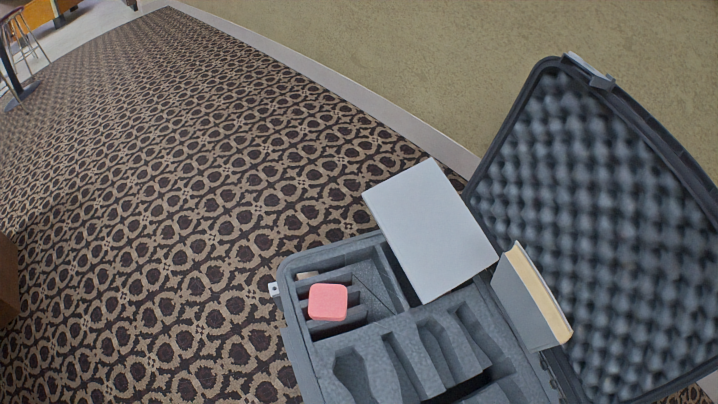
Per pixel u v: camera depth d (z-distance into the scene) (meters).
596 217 0.369
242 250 0.733
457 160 0.907
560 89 0.392
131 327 0.571
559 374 0.402
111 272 0.654
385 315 0.532
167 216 0.785
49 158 0.939
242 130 1.033
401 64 0.874
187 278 0.672
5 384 0.356
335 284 0.498
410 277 0.522
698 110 0.313
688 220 0.225
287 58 1.325
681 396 0.415
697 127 0.328
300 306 0.489
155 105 1.156
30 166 0.907
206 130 1.034
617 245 0.337
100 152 0.959
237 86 1.235
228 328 0.605
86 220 0.752
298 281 0.518
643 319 0.278
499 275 0.461
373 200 0.586
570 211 0.408
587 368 0.364
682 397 0.412
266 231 0.773
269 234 0.767
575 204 0.395
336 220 0.804
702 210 0.207
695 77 0.292
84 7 4.134
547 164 0.439
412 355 0.442
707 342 0.182
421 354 0.443
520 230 0.502
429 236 0.543
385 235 0.559
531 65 0.579
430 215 0.558
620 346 0.311
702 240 0.207
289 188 0.868
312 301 0.476
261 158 0.944
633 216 0.308
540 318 0.354
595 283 0.374
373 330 0.468
